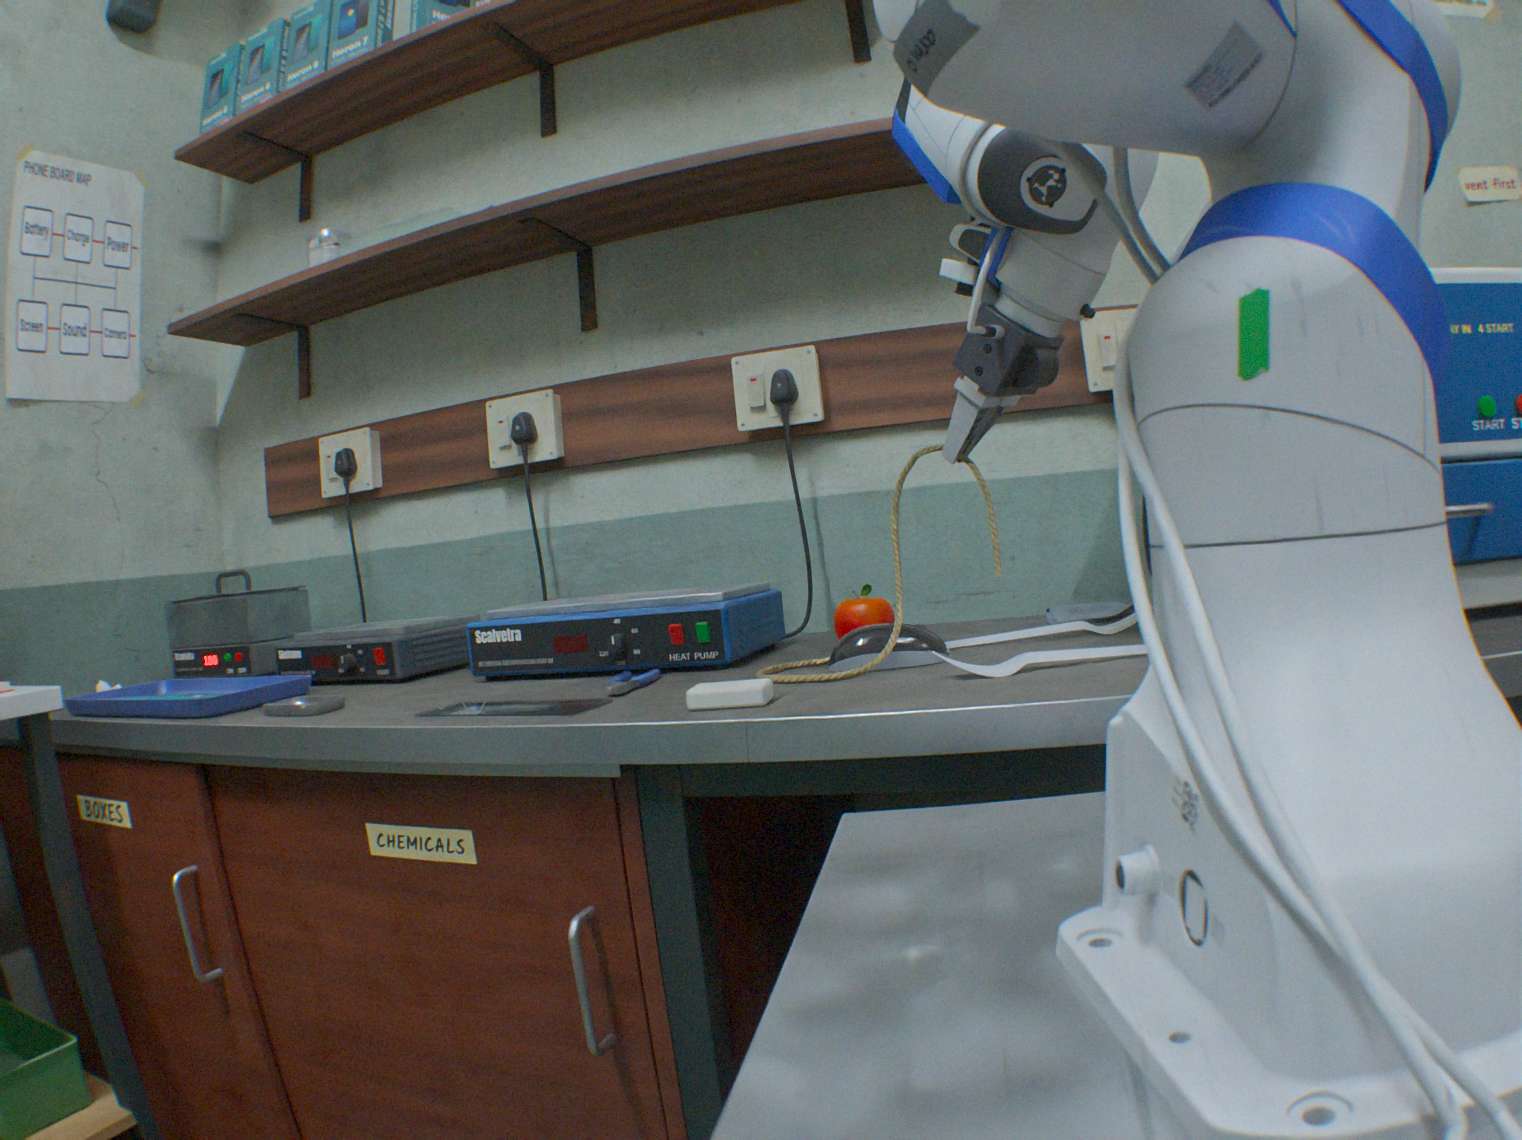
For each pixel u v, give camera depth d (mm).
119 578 1351
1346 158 258
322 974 860
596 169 1340
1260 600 261
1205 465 275
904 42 279
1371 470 246
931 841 477
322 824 842
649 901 743
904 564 1245
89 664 1273
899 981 320
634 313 1334
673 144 1304
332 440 1451
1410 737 214
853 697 725
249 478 1568
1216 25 246
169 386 1472
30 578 1170
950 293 1206
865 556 1259
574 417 1353
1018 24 248
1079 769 637
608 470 1357
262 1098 889
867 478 1252
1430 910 182
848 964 340
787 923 1070
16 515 1147
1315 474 251
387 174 1453
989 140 647
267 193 1539
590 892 758
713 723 683
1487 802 193
